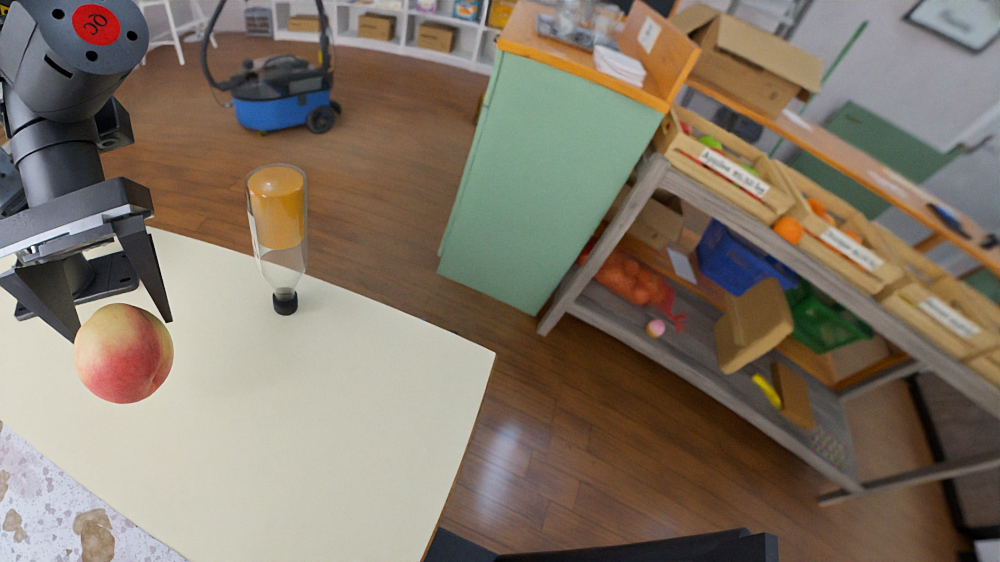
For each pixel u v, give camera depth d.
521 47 0.586
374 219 1.528
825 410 0.727
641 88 0.498
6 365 0.455
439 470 0.343
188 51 2.884
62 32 0.126
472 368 0.382
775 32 0.738
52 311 0.268
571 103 0.631
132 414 0.403
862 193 0.937
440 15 2.045
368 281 1.383
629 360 1.128
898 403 0.752
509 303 1.275
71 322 0.296
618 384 1.096
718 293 1.016
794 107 1.020
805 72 0.355
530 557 0.461
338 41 2.619
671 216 0.980
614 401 1.074
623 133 0.602
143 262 0.241
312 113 1.749
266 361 0.411
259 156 1.824
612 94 0.550
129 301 0.472
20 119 0.187
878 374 0.568
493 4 1.741
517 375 1.161
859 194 0.955
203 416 0.393
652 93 0.490
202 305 0.454
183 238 0.511
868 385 0.605
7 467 0.392
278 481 0.357
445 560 0.562
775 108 0.483
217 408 0.395
